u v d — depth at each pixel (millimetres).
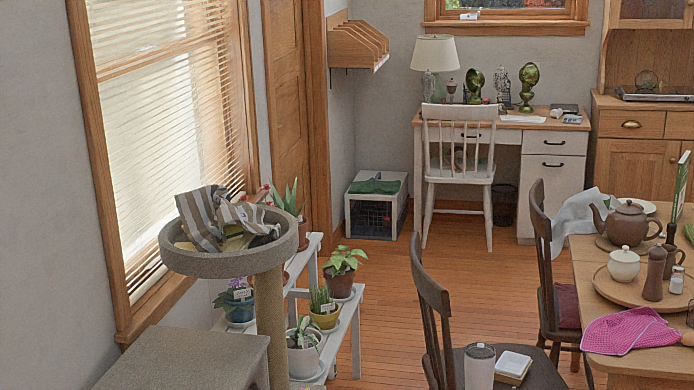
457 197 4761
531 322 3449
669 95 3880
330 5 3978
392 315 3550
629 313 2011
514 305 3609
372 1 4450
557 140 3992
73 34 1646
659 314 2010
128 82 1992
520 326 3417
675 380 1840
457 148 4284
